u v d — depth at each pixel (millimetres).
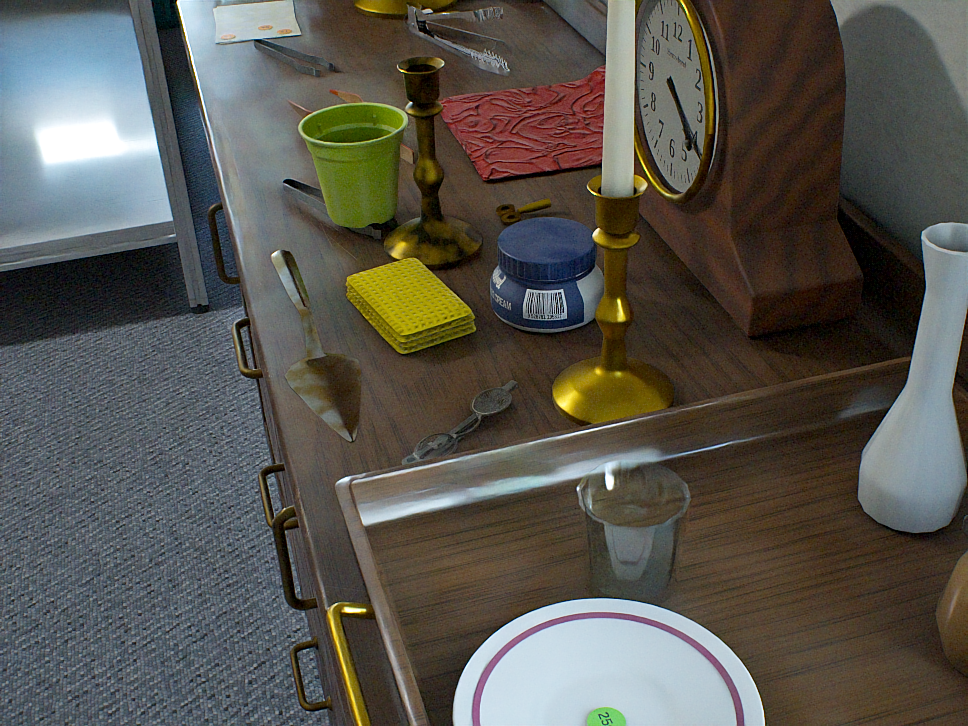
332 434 828
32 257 2499
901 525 706
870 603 667
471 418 827
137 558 2013
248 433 2291
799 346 896
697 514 734
